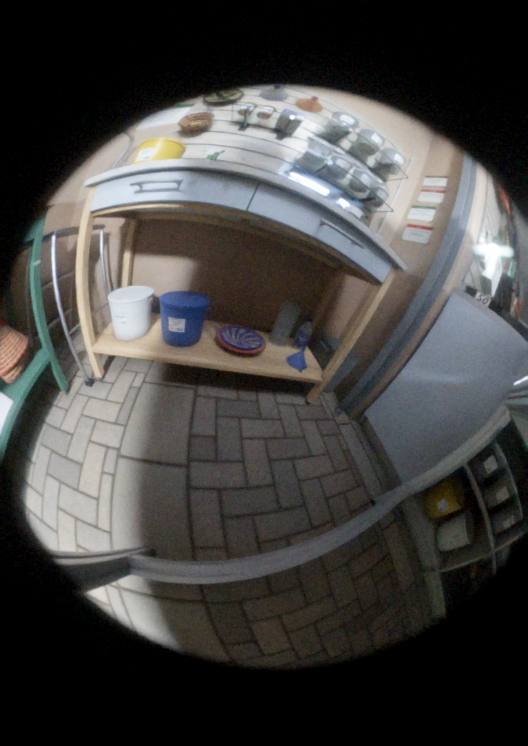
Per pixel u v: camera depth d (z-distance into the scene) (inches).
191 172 6.31
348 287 37.01
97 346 16.04
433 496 18.68
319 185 17.34
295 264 31.10
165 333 22.33
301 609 6.54
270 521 17.19
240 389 33.98
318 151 9.01
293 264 31.03
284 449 27.23
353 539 16.92
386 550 15.01
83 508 5.64
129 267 19.55
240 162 12.15
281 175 15.78
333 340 43.77
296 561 8.42
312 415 36.22
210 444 22.81
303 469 25.40
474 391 14.53
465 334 16.22
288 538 15.85
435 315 21.95
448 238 12.13
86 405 15.13
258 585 9.24
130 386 22.91
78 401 14.35
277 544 14.70
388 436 29.87
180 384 28.55
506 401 6.43
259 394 35.05
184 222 19.24
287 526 17.18
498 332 9.77
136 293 18.56
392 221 23.96
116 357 24.97
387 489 26.31
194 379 30.94
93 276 16.84
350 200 20.39
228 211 11.75
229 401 30.58
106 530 6.13
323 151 8.92
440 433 19.45
